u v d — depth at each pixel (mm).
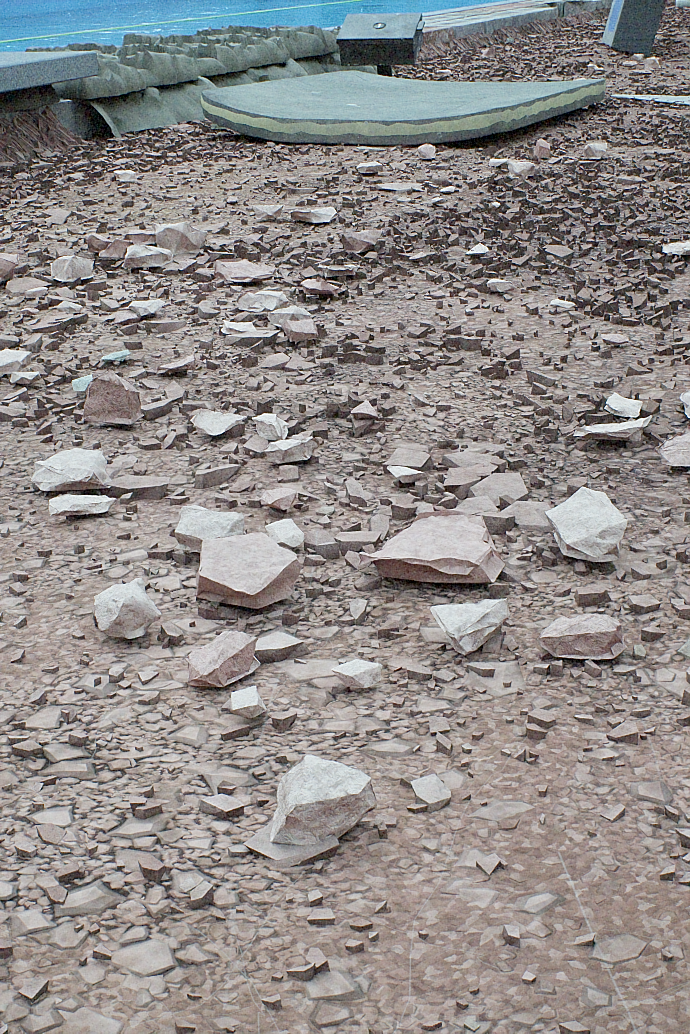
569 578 579
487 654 516
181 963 361
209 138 1890
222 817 425
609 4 4597
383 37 2456
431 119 1736
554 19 4016
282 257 1184
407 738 461
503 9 4011
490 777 438
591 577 580
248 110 1835
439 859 401
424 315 982
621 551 602
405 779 436
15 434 766
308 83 2074
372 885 390
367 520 638
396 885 390
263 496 653
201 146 1844
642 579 572
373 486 682
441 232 1232
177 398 813
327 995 349
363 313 991
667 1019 336
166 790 438
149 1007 346
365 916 377
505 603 523
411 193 1441
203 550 562
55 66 1789
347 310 1002
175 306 1029
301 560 602
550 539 614
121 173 1567
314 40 2515
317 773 405
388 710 478
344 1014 343
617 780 435
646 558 591
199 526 601
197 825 422
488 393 809
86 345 934
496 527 622
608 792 428
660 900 377
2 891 391
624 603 554
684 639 523
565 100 1927
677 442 689
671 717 470
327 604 560
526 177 1534
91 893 390
